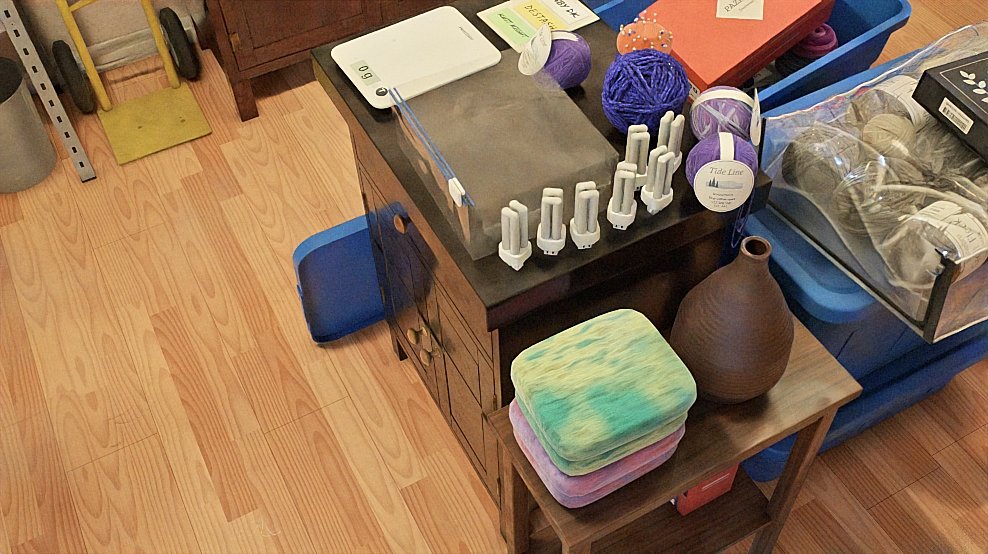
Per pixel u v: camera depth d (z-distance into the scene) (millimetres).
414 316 1723
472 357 1448
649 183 1207
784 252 1409
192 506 1863
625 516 1171
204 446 1949
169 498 1875
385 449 1933
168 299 2202
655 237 1231
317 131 2566
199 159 2507
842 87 1648
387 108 1395
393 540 1806
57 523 1847
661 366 1111
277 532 1823
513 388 1380
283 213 2371
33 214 2392
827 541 1781
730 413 1260
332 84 1439
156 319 2165
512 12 1534
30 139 2379
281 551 1798
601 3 2731
